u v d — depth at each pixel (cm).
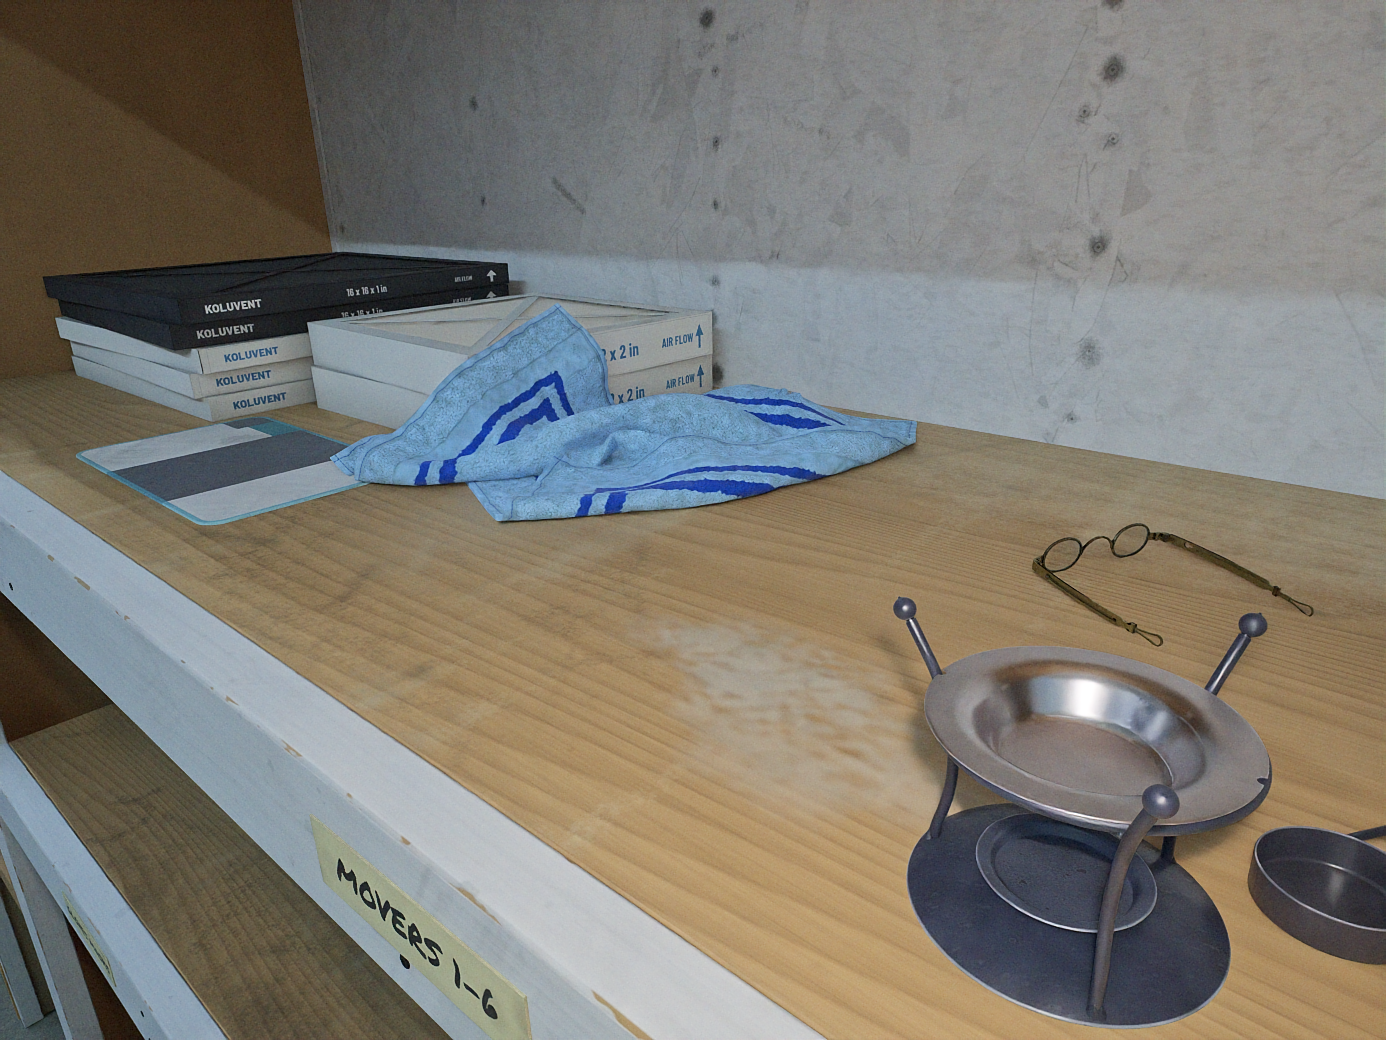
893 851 33.7
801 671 45.7
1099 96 71.4
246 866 105.1
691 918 30.9
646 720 42.0
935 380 87.3
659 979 28.6
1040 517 64.5
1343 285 64.5
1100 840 32.1
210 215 140.6
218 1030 85.1
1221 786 25.5
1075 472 73.5
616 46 102.2
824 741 40.2
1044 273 77.8
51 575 63.4
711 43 93.8
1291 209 65.3
